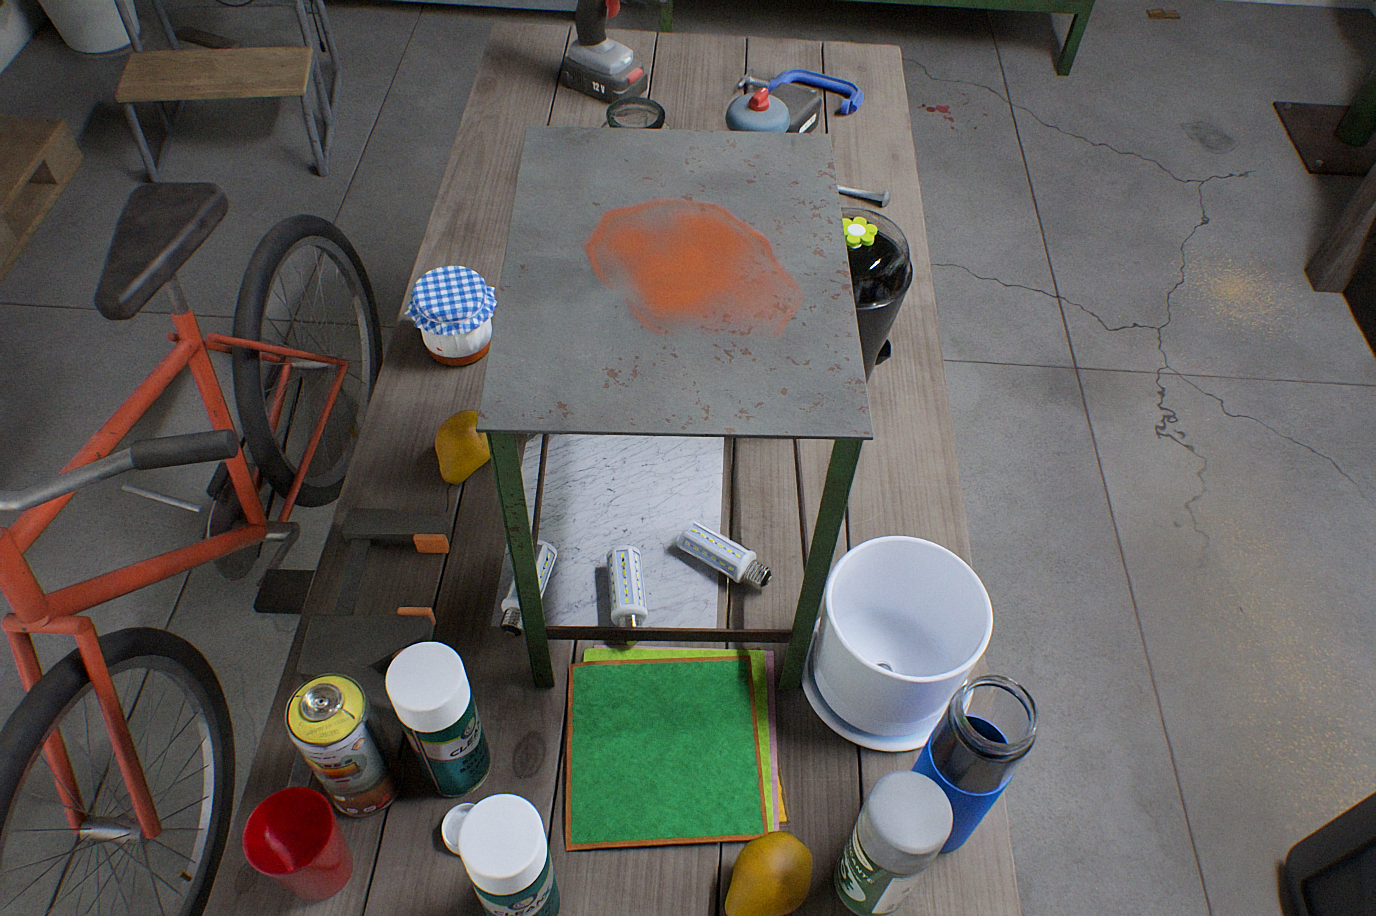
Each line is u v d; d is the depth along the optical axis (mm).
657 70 1694
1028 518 2091
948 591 988
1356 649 1930
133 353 2285
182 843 1638
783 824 933
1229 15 3381
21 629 1240
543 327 754
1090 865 1666
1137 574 2016
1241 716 1837
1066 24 3309
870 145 1585
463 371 1265
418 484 1157
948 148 2869
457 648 1032
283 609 1556
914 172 1547
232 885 886
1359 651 1928
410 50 3081
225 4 2515
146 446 1084
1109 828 1705
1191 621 1955
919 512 1157
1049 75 3118
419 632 1013
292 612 1561
